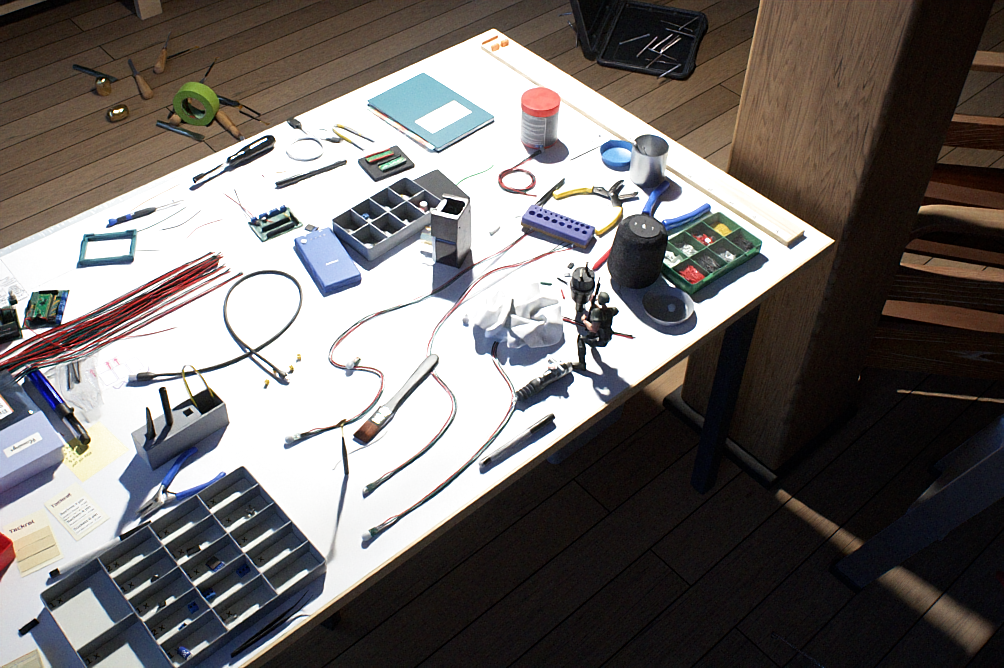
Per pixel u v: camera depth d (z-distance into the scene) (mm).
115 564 1443
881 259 2165
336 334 1756
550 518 2378
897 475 2475
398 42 3789
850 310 2201
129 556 1452
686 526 2368
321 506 1517
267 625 1375
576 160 2100
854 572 2234
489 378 1693
